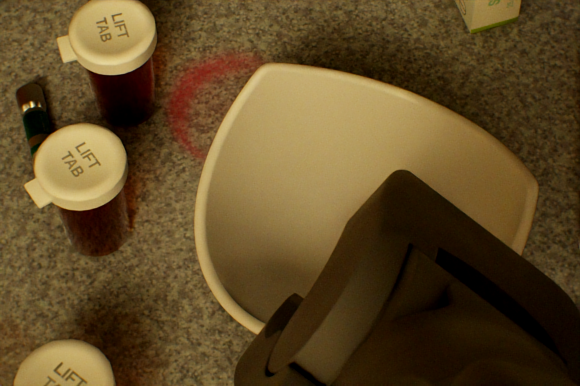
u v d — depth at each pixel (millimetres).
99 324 682
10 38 765
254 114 651
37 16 772
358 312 416
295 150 674
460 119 650
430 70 750
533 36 760
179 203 714
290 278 679
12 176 723
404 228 445
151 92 747
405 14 768
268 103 652
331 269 449
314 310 432
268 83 646
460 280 458
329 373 417
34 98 730
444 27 763
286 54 757
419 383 229
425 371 347
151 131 735
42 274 696
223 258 638
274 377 421
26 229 708
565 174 718
